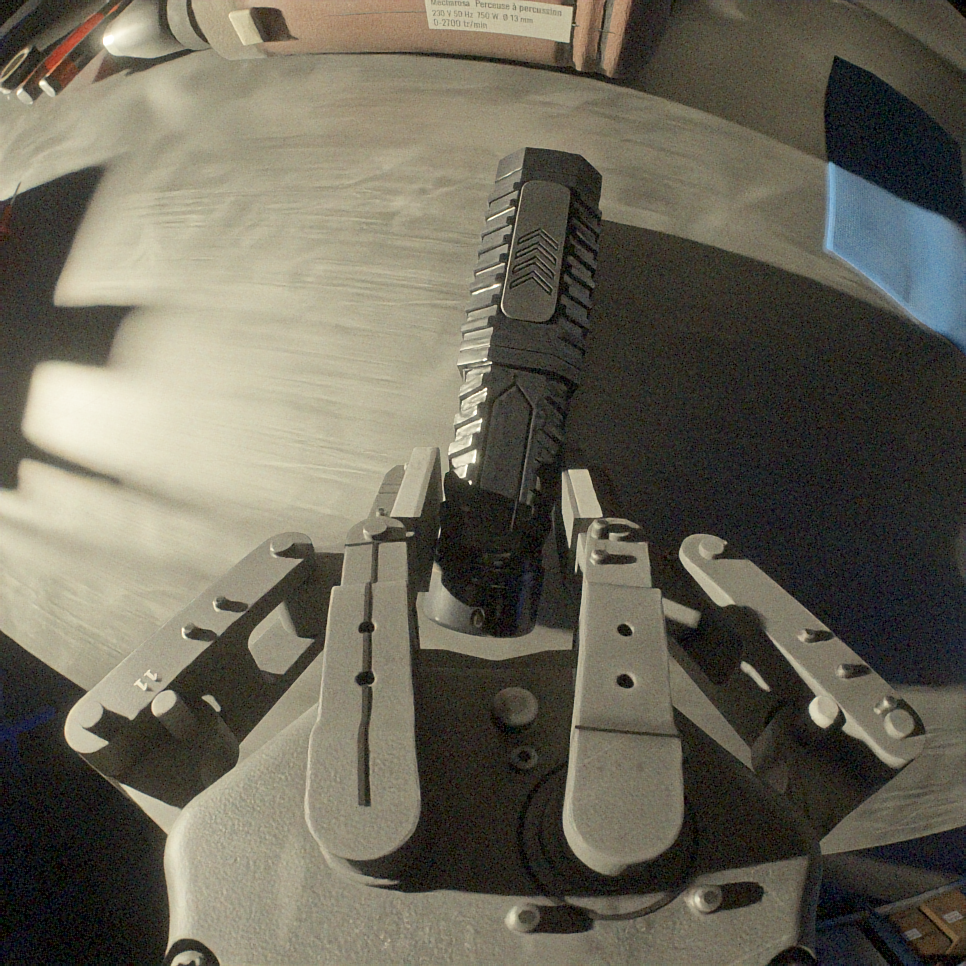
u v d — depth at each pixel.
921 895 0.819
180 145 0.154
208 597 0.073
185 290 0.151
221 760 0.058
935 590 0.136
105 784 1.046
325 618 0.090
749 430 0.141
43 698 1.064
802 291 0.141
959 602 0.135
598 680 0.055
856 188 0.140
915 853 0.926
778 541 0.140
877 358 0.139
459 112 0.149
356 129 0.150
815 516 0.139
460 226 0.147
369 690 0.054
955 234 0.133
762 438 0.141
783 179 0.143
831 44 0.144
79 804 1.049
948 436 0.137
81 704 0.050
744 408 0.141
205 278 0.150
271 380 0.148
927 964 0.553
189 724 0.056
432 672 0.063
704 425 0.142
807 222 0.142
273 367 0.148
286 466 0.147
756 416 0.141
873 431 0.139
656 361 0.143
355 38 0.130
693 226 0.144
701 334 0.143
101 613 0.148
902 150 0.139
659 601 0.067
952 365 0.138
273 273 0.149
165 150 0.154
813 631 0.063
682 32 0.147
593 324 0.144
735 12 0.146
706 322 0.143
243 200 0.151
